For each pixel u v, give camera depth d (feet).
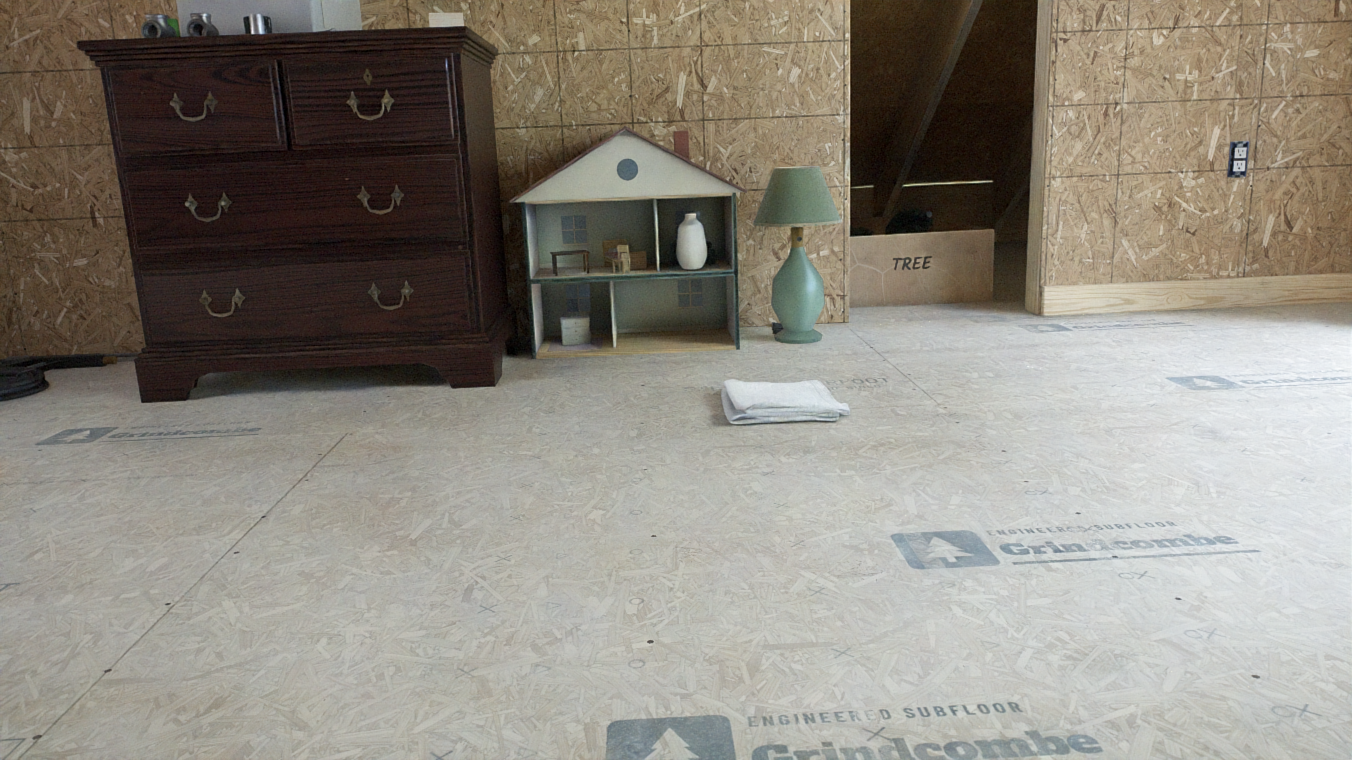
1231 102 9.313
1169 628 3.550
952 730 2.995
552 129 9.162
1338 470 5.080
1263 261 9.673
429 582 4.187
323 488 5.446
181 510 5.189
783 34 9.038
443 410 7.013
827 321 9.664
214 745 3.073
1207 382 6.923
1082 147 9.362
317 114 7.161
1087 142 9.353
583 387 7.524
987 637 3.539
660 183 8.331
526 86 9.067
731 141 9.241
